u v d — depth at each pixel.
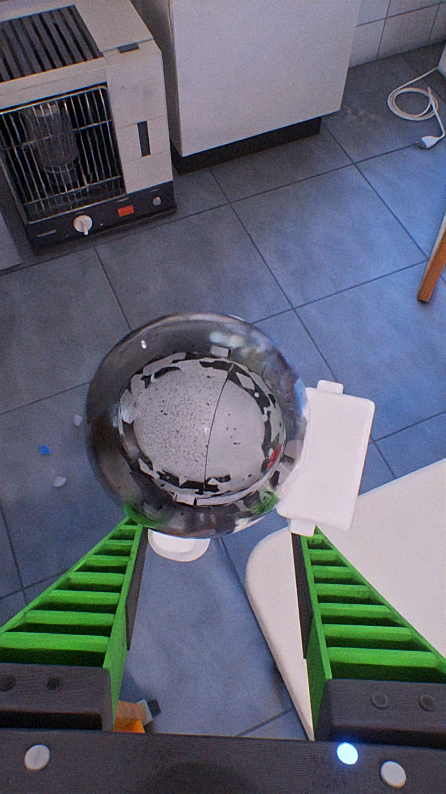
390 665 0.174
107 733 0.145
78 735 0.144
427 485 0.571
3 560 1.269
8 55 1.324
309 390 0.193
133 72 1.341
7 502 1.329
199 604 1.226
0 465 1.370
